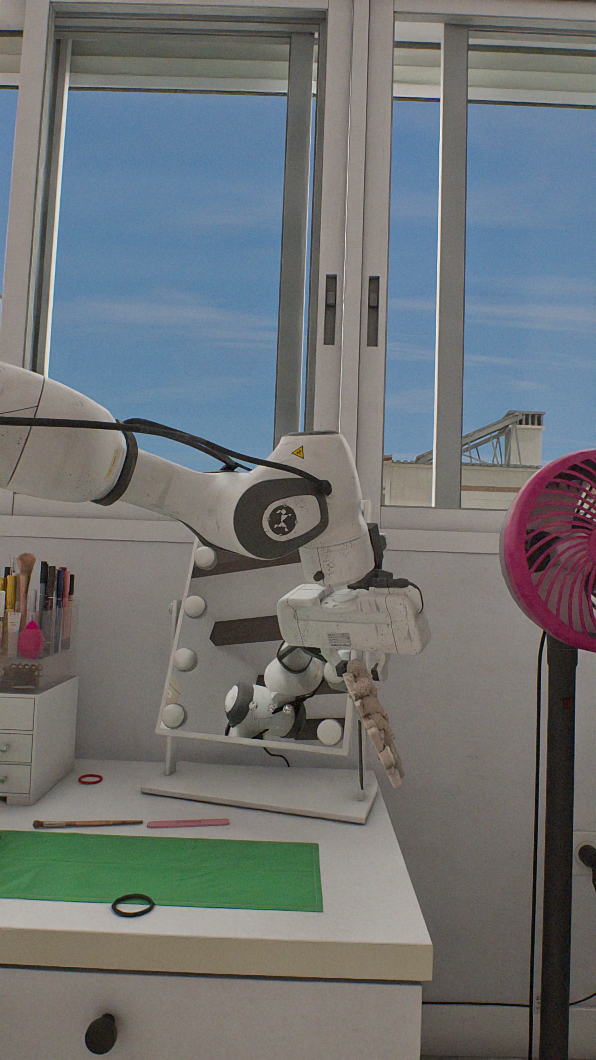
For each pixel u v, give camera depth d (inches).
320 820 35.97
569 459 30.95
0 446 19.98
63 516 48.20
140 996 24.39
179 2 50.72
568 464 30.85
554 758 34.16
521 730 46.78
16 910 25.50
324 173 49.81
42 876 28.26
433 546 47.41
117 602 47.31
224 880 28.64
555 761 34.12
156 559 47.50
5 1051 24.25
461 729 46.78
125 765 44.32
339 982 24.47
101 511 48.23
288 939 24.33
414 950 24.25
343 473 27.33
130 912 25.74
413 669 47.04
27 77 50.28
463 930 45.91
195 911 26.02
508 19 50.87
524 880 46.13
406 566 47.50
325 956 24.23
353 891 28.13
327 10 50.79
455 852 46.25
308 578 29.05
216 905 26.49
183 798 38.55
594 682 47.00
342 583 28.68
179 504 28.40
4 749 36.11
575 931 45.91
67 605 42.07
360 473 48.39
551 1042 33.16
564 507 34.23
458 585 47.42
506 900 46.04
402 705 46.88
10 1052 24.25
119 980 24.43
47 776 38.53
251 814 36.48
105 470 22.63
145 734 46.73
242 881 28.61
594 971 45.74
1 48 56.87
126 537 47.42
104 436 22.07
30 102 50.15
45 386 21.03
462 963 45.77
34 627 37.95
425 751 46.68
